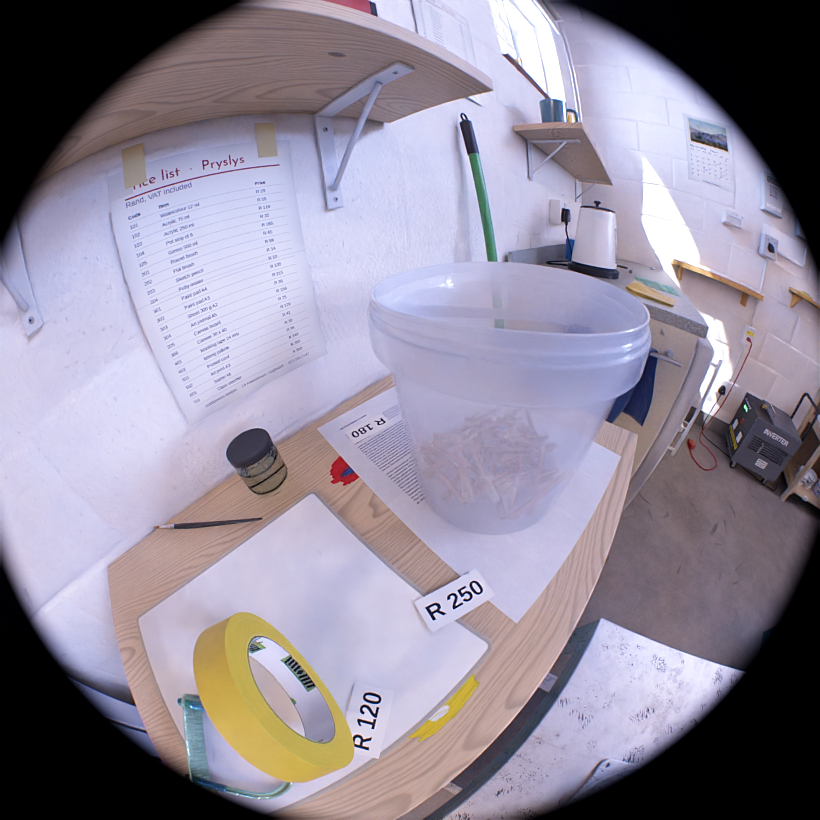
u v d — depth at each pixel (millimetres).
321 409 417
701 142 386
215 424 293
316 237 302
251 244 245
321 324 362
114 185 103
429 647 152
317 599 189
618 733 75
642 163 744
